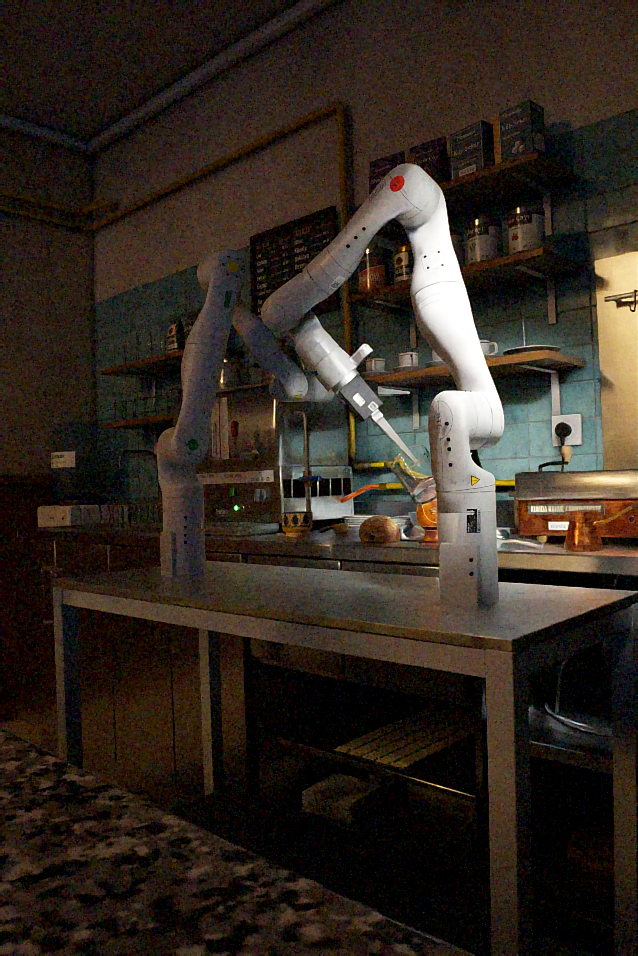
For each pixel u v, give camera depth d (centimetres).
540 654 93.2
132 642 237.0
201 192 314.8
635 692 117.1
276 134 275.8
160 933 15.0
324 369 138.4
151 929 15.1
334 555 175.5
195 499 162.7
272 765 202.6
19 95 322.9
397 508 241.7
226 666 204.6
